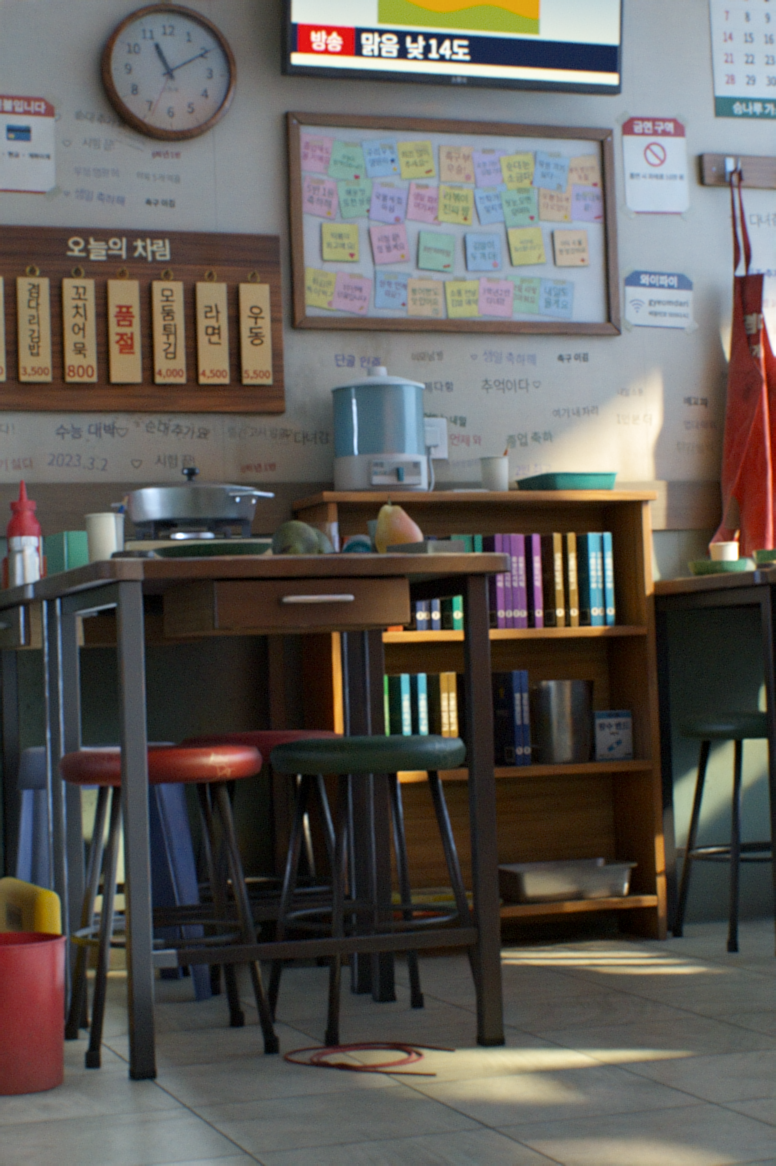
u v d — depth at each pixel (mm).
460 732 4234
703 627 4571
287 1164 2409
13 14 4156
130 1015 2965
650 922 4300
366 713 3608
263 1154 2464
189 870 3722
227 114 4286
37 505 4110
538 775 4408
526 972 3886
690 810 4539
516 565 4232
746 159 4642
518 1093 2771
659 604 4423
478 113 4462
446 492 4153
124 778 2973
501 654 4395
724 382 4617
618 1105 2673
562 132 4498
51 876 3523
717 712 4336
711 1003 3456
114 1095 2851
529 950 4192
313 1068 2999
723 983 3669
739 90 4662
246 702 4237
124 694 2975
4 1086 2870
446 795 4340
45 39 4174
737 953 4045
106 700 4146
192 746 3221
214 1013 3529
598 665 4464
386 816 3599
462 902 3291
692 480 4580
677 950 4117
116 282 4158
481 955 3127
